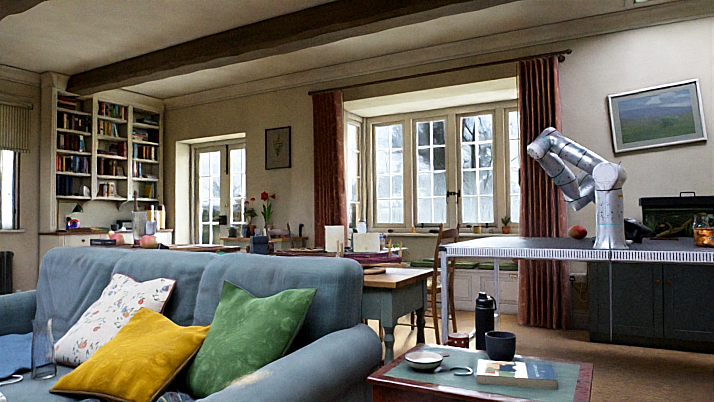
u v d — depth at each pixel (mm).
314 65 5169
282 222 5600
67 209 5620
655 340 3397
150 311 1739
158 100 6467
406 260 5732
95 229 5548
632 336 3470
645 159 3806
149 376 1369
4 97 5028
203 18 3903
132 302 1799
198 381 1430
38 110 5343
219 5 3669
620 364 3041
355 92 5150
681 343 3317
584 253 2227
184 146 6671
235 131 5996
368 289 1788
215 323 1603
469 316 4615
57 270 2297
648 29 3809
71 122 5477
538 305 4090
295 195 5515
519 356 1432
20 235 5147
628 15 3811
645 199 3482
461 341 1763
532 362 1370
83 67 5090
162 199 6565
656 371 2885
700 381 2686
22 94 5192
